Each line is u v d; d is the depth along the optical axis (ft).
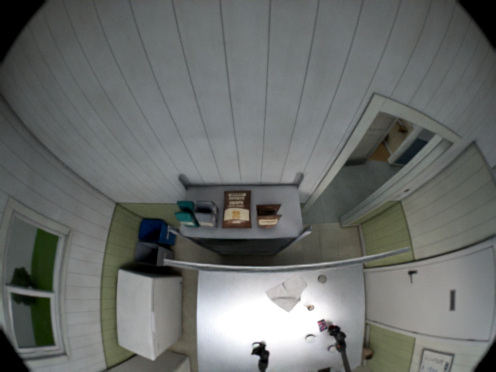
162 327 3.968
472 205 1.429
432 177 2.974
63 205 2.369
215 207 3.020
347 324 3.387
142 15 0.611
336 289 3.997
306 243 7.377
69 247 2.411
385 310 4.172
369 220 6.674
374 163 9.742
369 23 0.653
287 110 1.868
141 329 3.252
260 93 1.653
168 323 4.427
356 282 4.026
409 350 1.956
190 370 4.242
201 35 0.977
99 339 2.198
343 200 8.402
